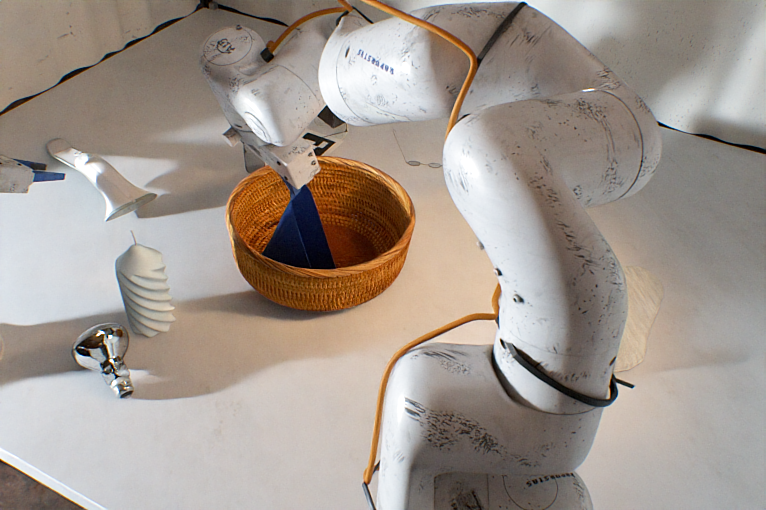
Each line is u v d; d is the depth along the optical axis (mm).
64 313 1092
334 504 871
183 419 955
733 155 1525
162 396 982
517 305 463
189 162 1415
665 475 923
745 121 1526
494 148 425
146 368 1018
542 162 423
